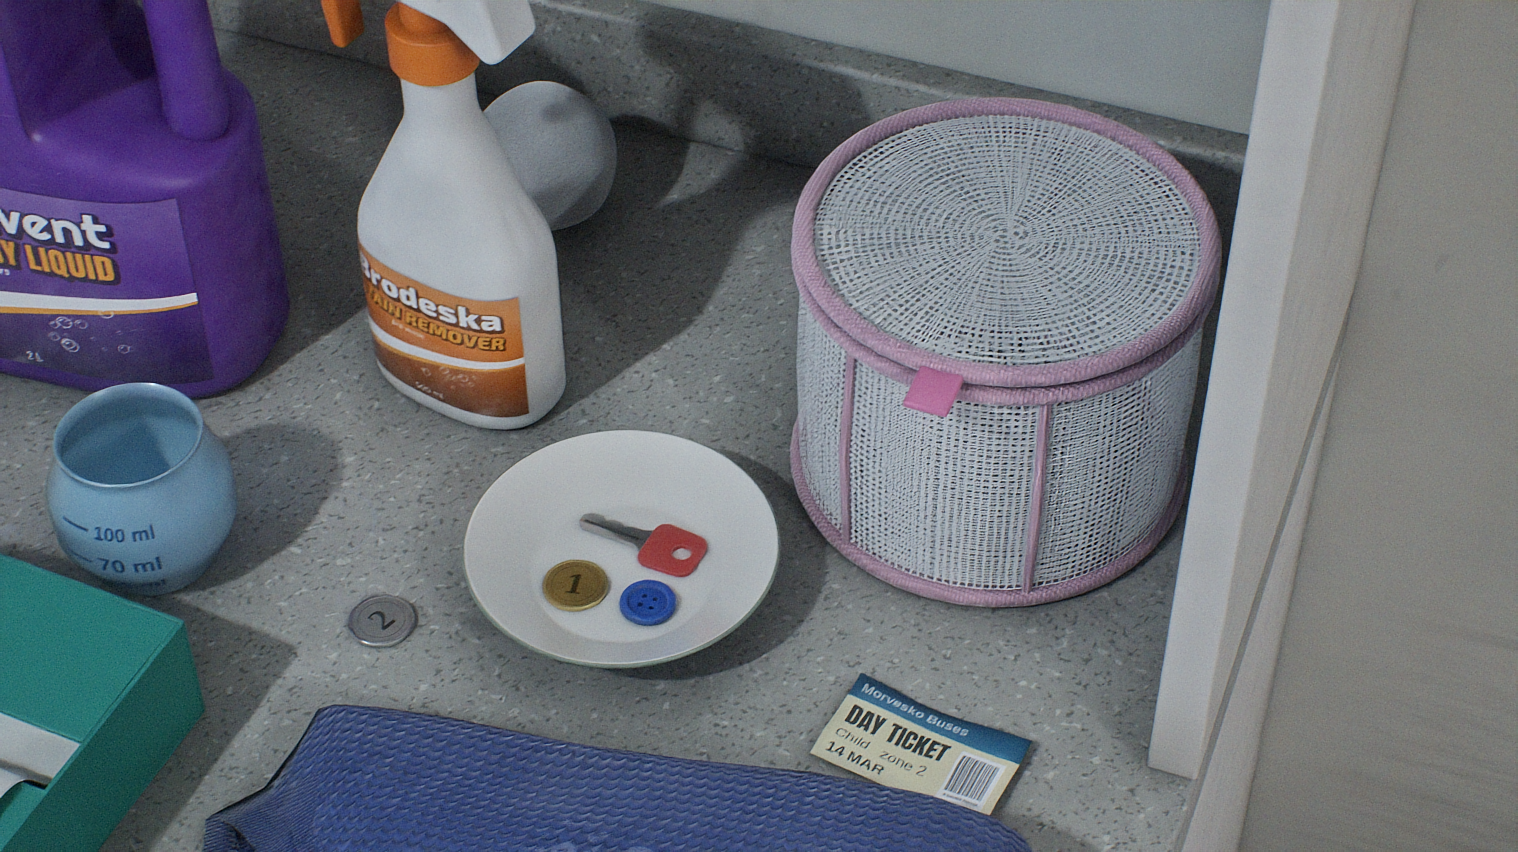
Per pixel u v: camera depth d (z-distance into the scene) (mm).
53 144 1005
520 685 990
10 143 1004
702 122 1202
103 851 938
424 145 999
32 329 1076
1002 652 1000
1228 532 865
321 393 1099
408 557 1035
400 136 1007
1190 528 870
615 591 1012
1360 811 1395
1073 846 938
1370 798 1385
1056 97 1137
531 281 1031
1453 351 1164
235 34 1271
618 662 965
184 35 991
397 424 1086
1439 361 1171
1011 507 980
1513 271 1124
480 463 1071
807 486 1049
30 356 1088
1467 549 1241
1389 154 1106
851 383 966
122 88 1029
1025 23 1126
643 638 995
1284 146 752
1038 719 978
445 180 1004
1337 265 991
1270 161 758
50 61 1001
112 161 1010
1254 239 779
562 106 1132
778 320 1129
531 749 928
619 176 1196
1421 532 1244
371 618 1011
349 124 1223
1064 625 1009
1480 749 1330
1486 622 1269
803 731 974
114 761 930
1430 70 1071
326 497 1058
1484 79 1065
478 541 1011
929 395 923
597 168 1138
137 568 993
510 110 1131
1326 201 853
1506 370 1161
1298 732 1370
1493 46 1053
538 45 1206
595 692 987
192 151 1022
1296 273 808
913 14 1144
